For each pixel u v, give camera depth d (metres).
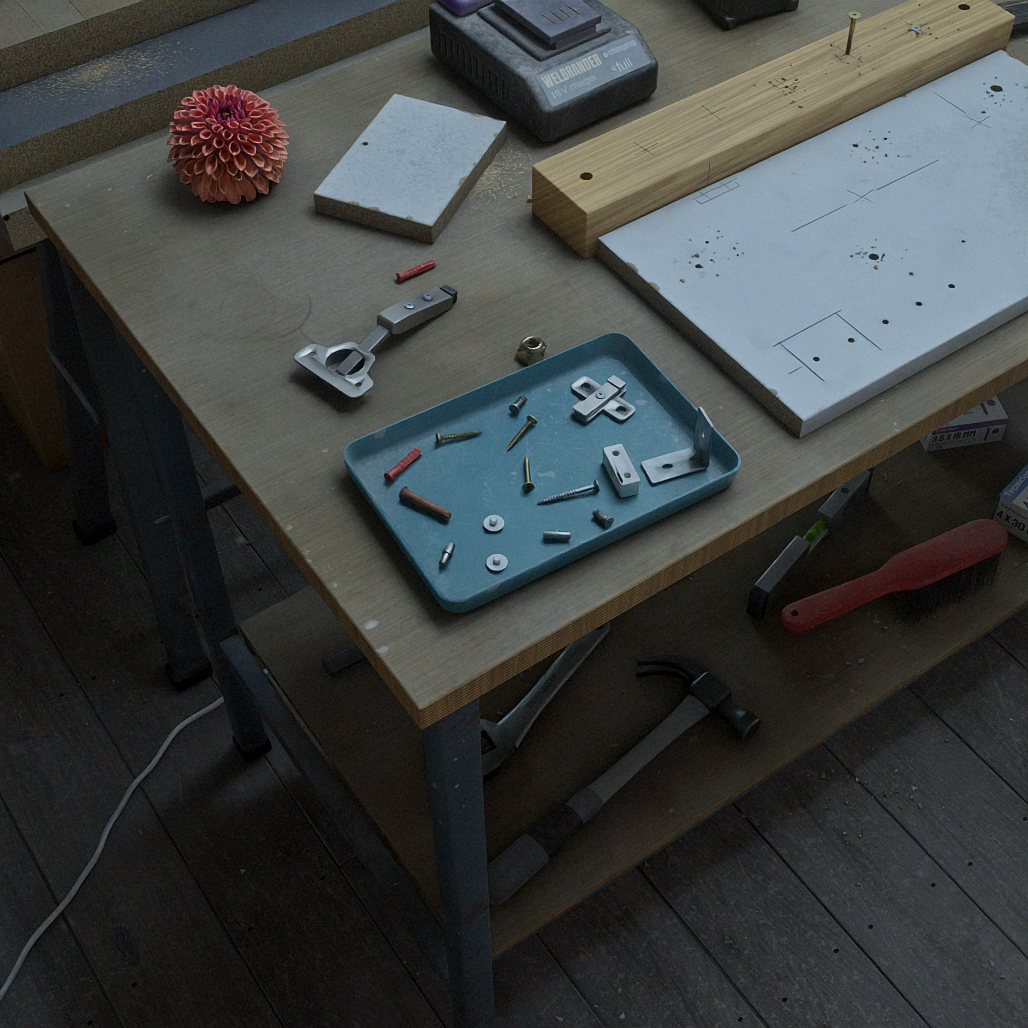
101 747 1.779
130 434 1.597
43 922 1.637
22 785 1.747
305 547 0.924
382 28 1.377
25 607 1.914
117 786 1.745
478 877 1.130
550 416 0.991
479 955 1.237
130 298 1.073
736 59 1.261
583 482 0.953
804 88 1.158
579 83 1.172
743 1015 1.564
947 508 1.670
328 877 1.668
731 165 1.126
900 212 1.101
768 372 0.995
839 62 1.181
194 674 1.817
